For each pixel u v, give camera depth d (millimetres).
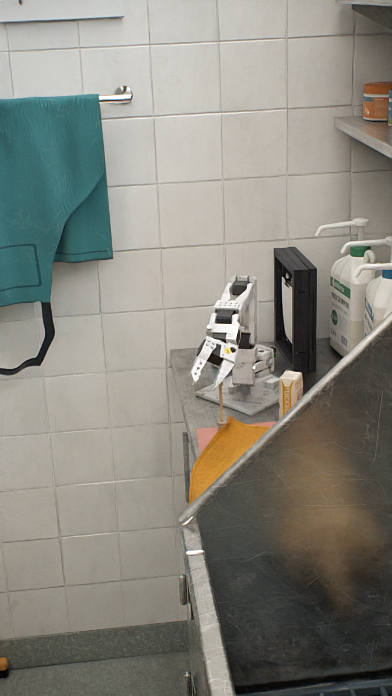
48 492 2377
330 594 1569
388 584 1574
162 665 2548
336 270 2130
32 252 2066
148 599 2526
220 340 1717
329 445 1467
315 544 1530
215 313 1763
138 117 2073
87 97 1961
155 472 2391
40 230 2046
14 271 2083
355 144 2144
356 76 2090
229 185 2146
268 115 2099
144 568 2489
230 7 2009
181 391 2029
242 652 1592
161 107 2068
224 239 2194
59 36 1992
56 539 2429
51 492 2378
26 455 2334
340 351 2166
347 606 1581
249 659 1599
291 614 1575
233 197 2157
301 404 1436
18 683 2506
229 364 1693
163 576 2507
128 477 2388
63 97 1958
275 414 1903
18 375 2256
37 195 2013
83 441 2337
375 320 1916
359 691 1614
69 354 2251
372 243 1911
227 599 1550
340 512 1513
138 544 2461
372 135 1831
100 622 2535
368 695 1620
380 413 1457
